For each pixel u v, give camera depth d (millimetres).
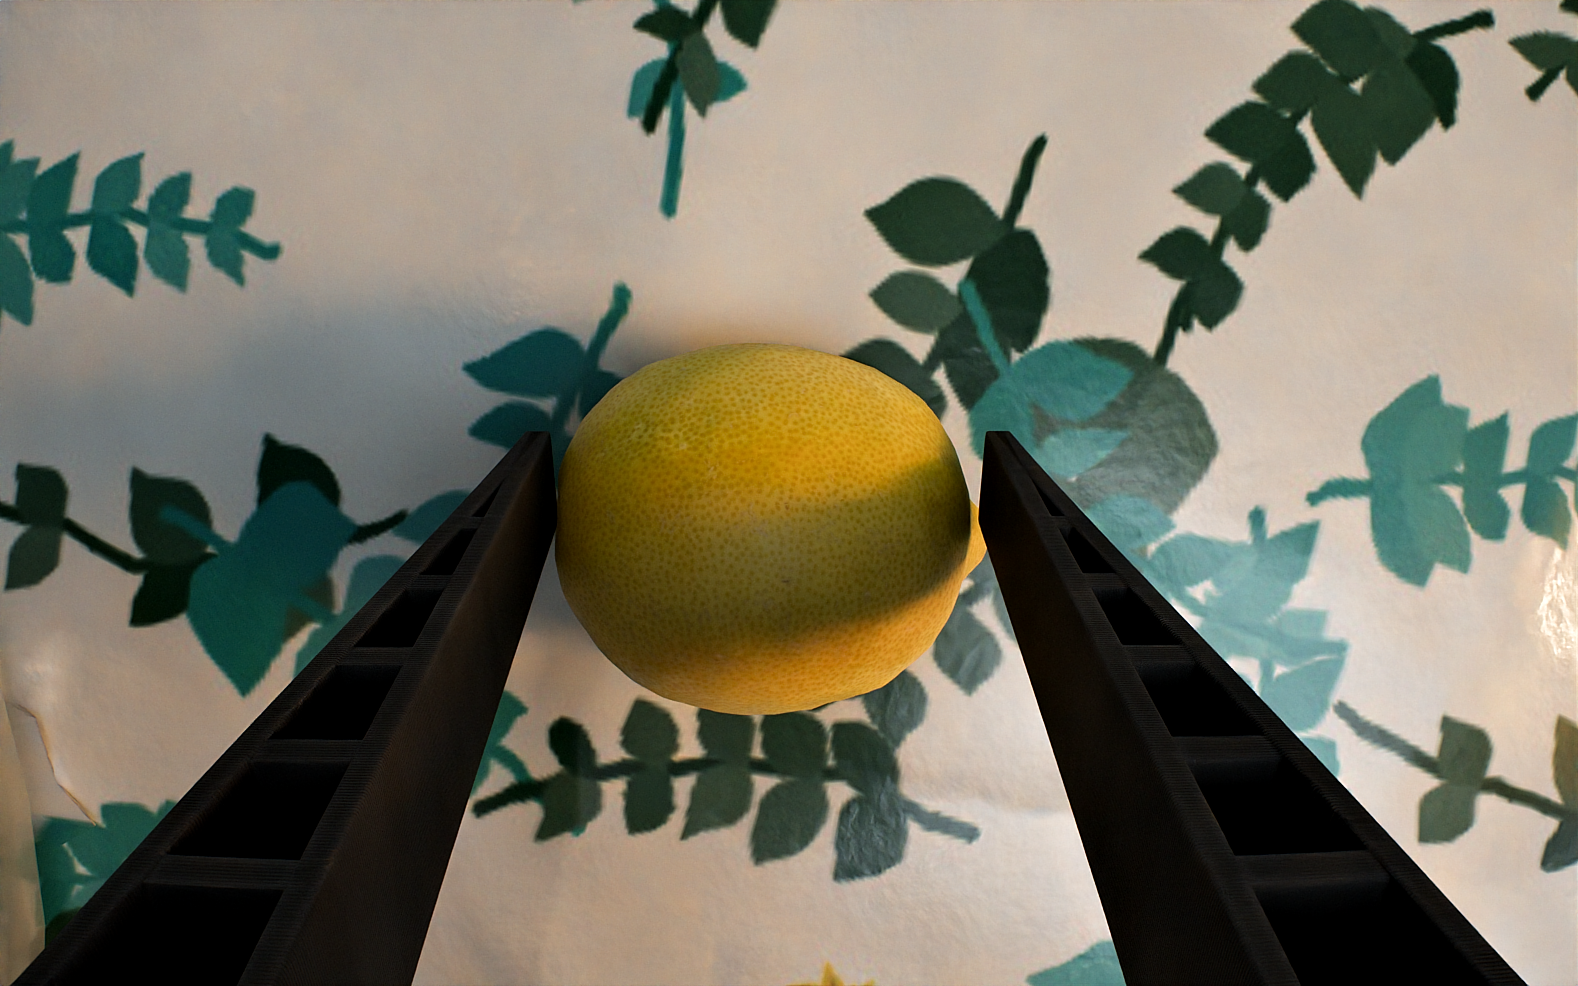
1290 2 214
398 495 218
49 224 218
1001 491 168
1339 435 216
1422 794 217
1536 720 217
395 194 217
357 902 95
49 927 221
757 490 158
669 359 176
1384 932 89
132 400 218
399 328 217
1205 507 217
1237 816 106
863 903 219
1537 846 217
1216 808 106
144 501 219
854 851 219
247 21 216
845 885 219
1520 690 217
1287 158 214
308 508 218
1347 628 217
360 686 118
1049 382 216
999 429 217
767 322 216
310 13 216
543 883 218
